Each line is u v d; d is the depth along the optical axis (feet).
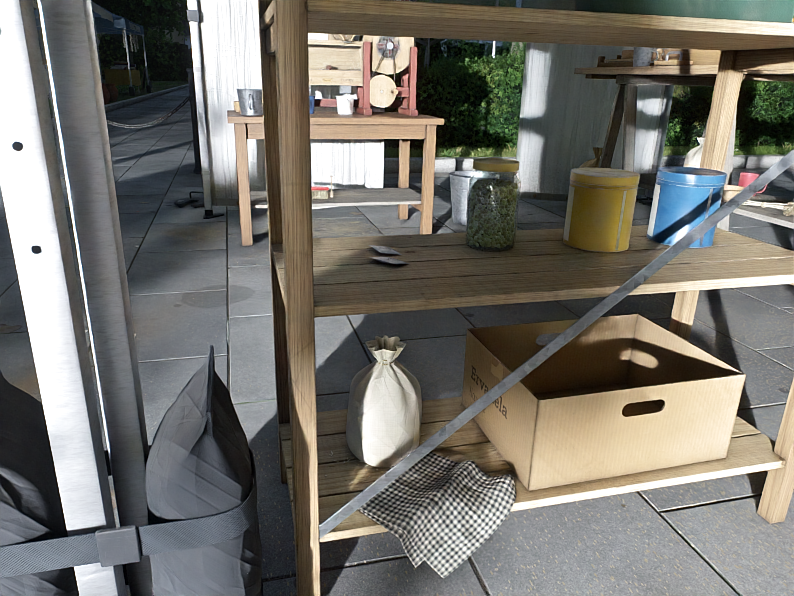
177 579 2.262
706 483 4.186
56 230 1.793
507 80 19.906
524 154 13.034
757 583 3.349
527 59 12.357
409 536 3.009
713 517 3.853
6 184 1.718
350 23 2.638
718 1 2.863
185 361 5.767
